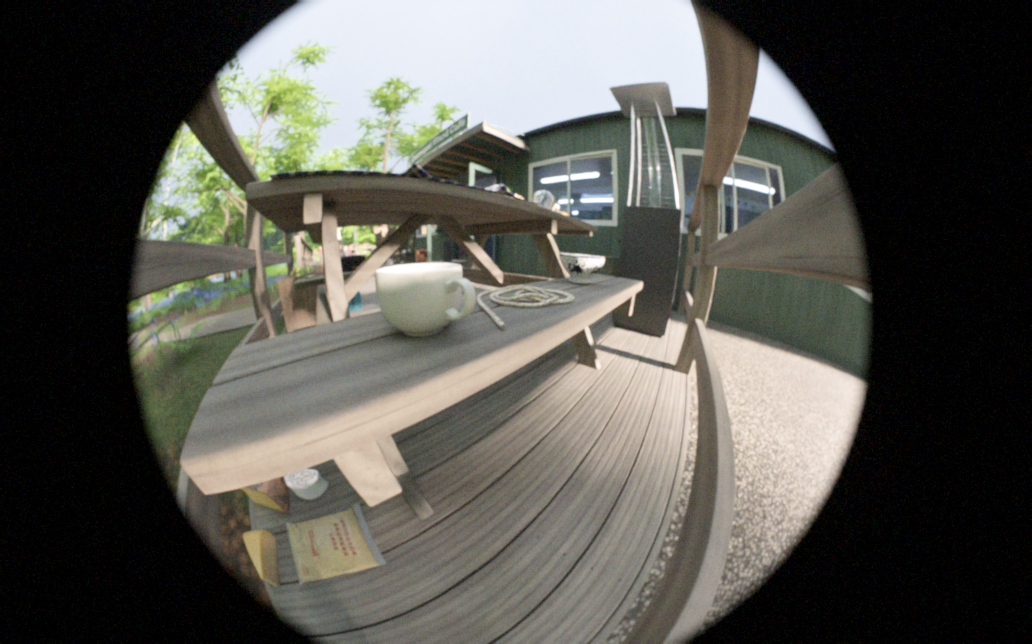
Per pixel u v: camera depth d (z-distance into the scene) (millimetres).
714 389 315
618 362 1060
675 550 111
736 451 369
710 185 594
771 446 287
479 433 634
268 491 198
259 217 577
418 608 133
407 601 142
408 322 221
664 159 1714
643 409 696
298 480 289
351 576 153
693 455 436
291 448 86
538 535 320
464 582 210
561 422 679
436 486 439
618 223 2411
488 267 1156
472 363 200
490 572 236
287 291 1129
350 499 342
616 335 1423
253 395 102
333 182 327
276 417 93
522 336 257
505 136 2546
